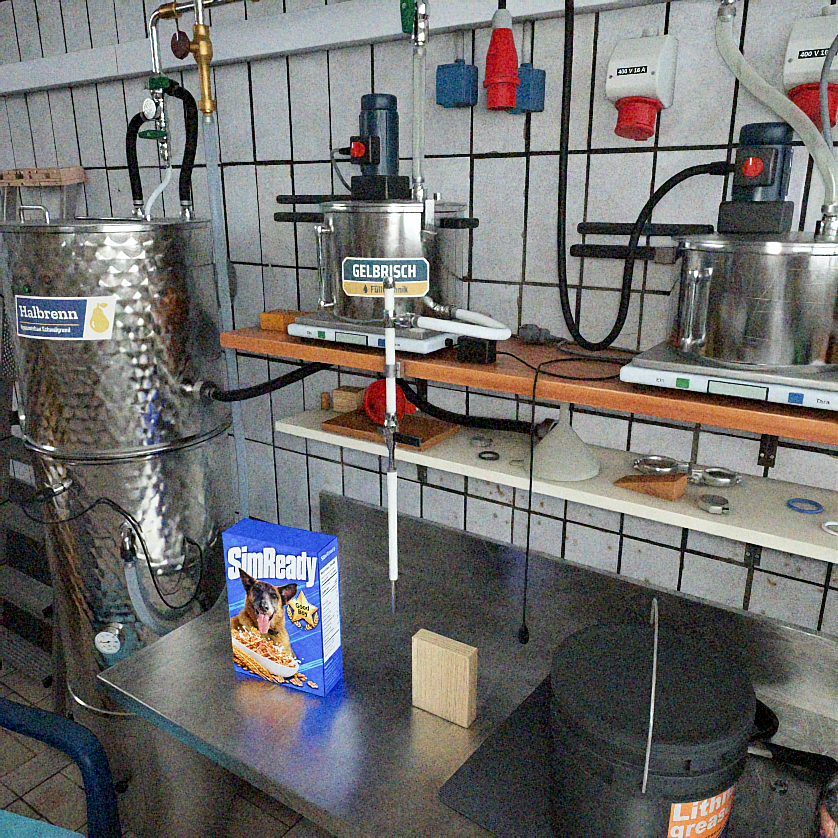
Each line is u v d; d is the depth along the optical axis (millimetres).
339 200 1480
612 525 1520
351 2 1496
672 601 1469
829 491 1257
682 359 1087
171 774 1908
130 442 1638
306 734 1312
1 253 1567
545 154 1409
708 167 1049
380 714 1362
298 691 1426
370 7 1474
